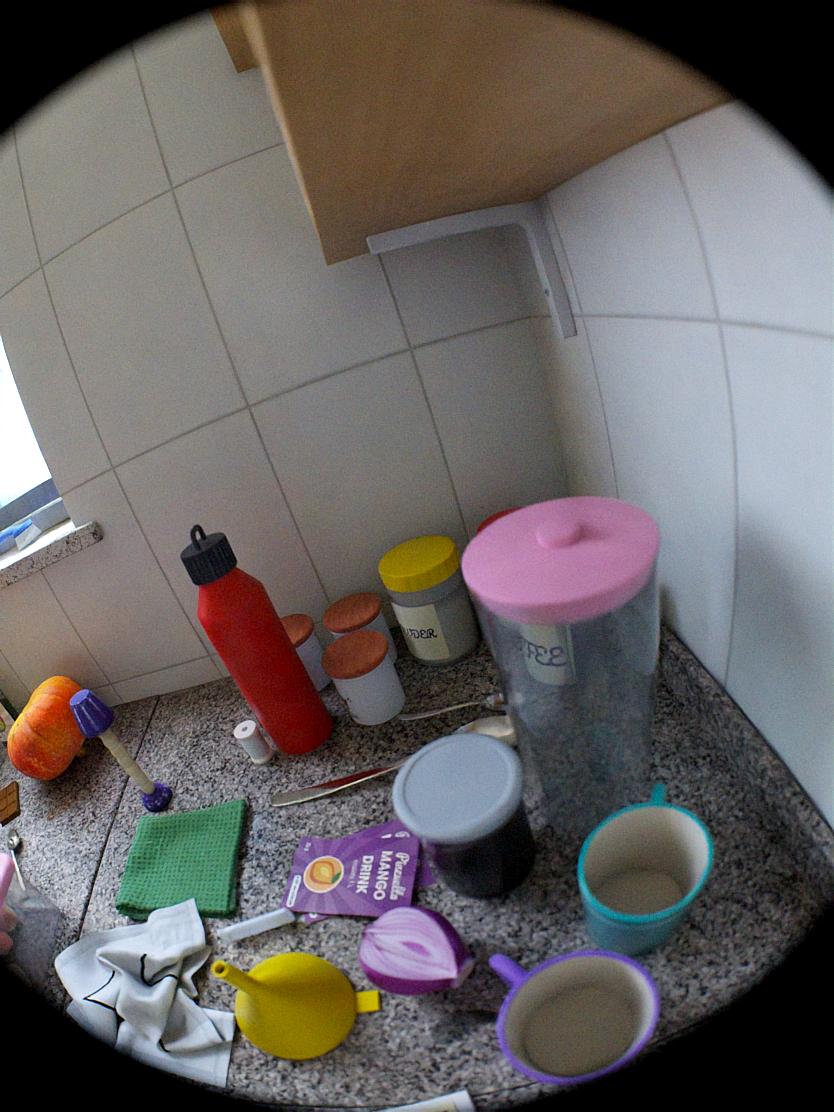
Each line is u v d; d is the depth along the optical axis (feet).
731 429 0.856
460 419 1.951
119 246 1.519
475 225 1.285
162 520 2.007
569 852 1.073
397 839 1.261
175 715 2.156
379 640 1.750
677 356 0.956
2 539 2.132
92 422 1.801
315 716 1.712
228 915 1.140
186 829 1.465
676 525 1.245
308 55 0.265
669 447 1.151
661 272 0.866
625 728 1.362
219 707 2.123
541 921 0.923
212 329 1.718
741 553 0.951
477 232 1.646
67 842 1.502
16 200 1.317
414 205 1.024
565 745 1.399
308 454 1.957
